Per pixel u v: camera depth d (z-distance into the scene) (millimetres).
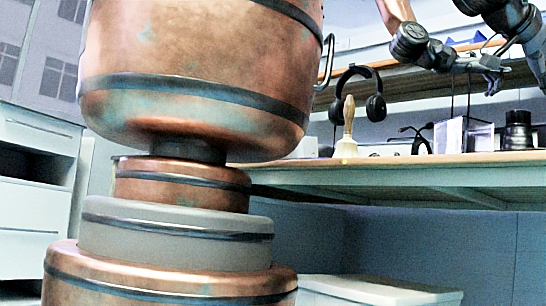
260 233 592
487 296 1250
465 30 1465
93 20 563
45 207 1602
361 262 1602
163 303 463
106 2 548
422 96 1426
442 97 1490
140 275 466
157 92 519
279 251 1242
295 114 604
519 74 1170
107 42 535
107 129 592
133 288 462
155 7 521
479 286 1275
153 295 461
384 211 1575
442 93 1375
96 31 552
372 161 751
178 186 570
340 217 1468
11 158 1829
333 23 1926
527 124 805
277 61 568
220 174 596
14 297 1578
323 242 1395
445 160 655
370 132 1684
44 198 1598
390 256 1522
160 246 514
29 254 1532
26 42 2062
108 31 536
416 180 726
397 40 852
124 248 516
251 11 548
